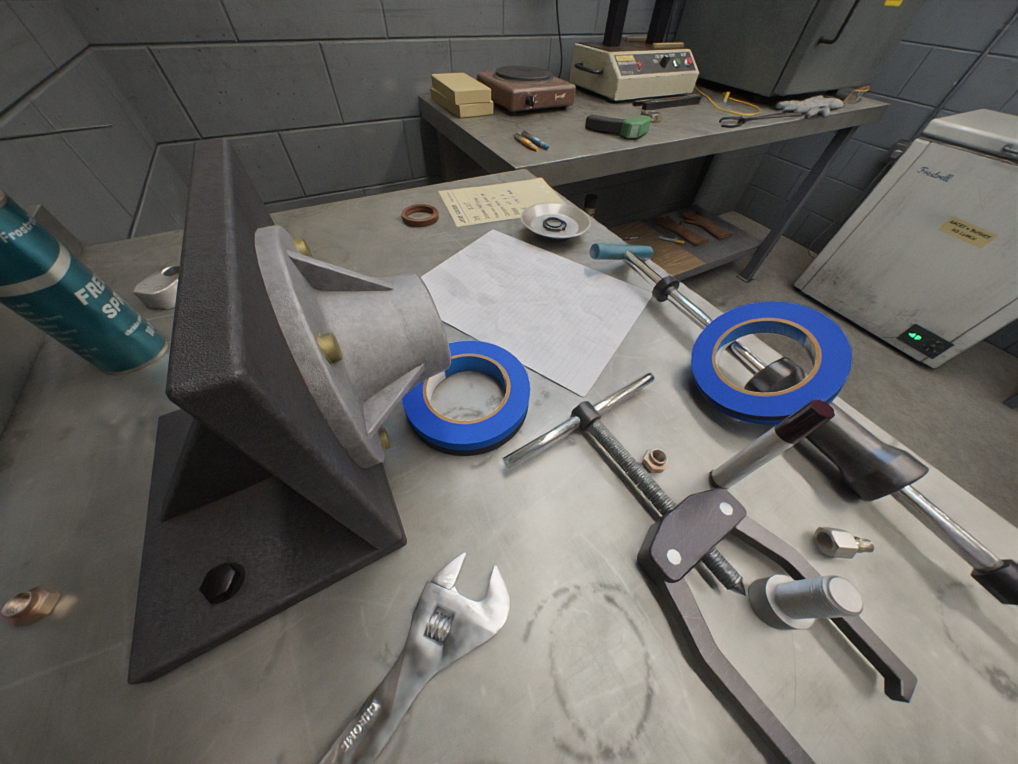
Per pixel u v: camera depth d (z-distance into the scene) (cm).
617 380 35.8
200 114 94.6
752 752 18.9
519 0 111.2
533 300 43.6
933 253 145.9
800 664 21.5
